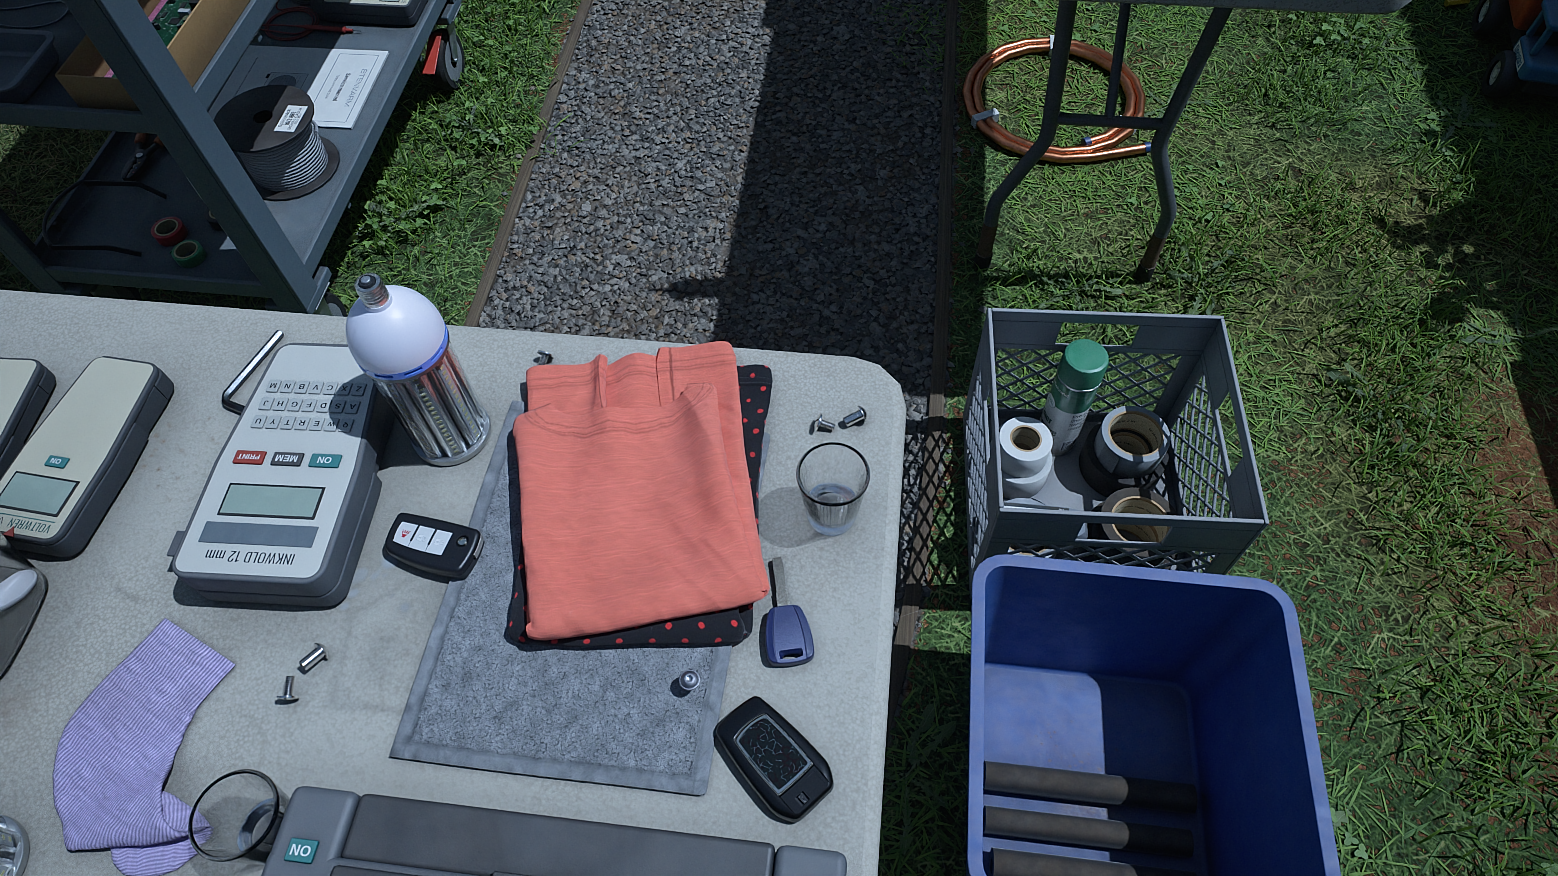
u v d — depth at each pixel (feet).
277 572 2.173
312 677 2.202
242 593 2.238
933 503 5.130
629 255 6.159
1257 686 3.932
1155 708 4.524
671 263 6.113
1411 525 5.005
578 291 6.001
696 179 6.502
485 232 6.289
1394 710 4.512
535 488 2.312
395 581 2.321
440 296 6.006
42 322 2.779
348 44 6.278
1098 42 7.113
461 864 1.787
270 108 5.412
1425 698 4.529
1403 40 7.008
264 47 6.261
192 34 4.364
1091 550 4.326
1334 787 4.331
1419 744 4.366
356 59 6.170
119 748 2.116
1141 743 4.442
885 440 2.490
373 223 6.135
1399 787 4.334
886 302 5.897
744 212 6.328
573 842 1.801
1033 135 6.601
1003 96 6.839
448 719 2.127
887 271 6.028
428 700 2.151
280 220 5.457
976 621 3.818
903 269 6.032
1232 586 3.865
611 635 2.172
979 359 4.847
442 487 2.454
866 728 2.106
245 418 2.397
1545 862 4.156
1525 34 6.630
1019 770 4.284
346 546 2.267
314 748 2.117
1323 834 3.373
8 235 5.002
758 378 2.563
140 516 2.435
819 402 2.558
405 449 2.517
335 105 5.940
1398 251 5.921
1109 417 4.973
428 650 2.212
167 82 4.091
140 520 2.429
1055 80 4.812
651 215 6.317
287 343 2.714
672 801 2.037
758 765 2.026
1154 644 4.317
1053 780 4.253
